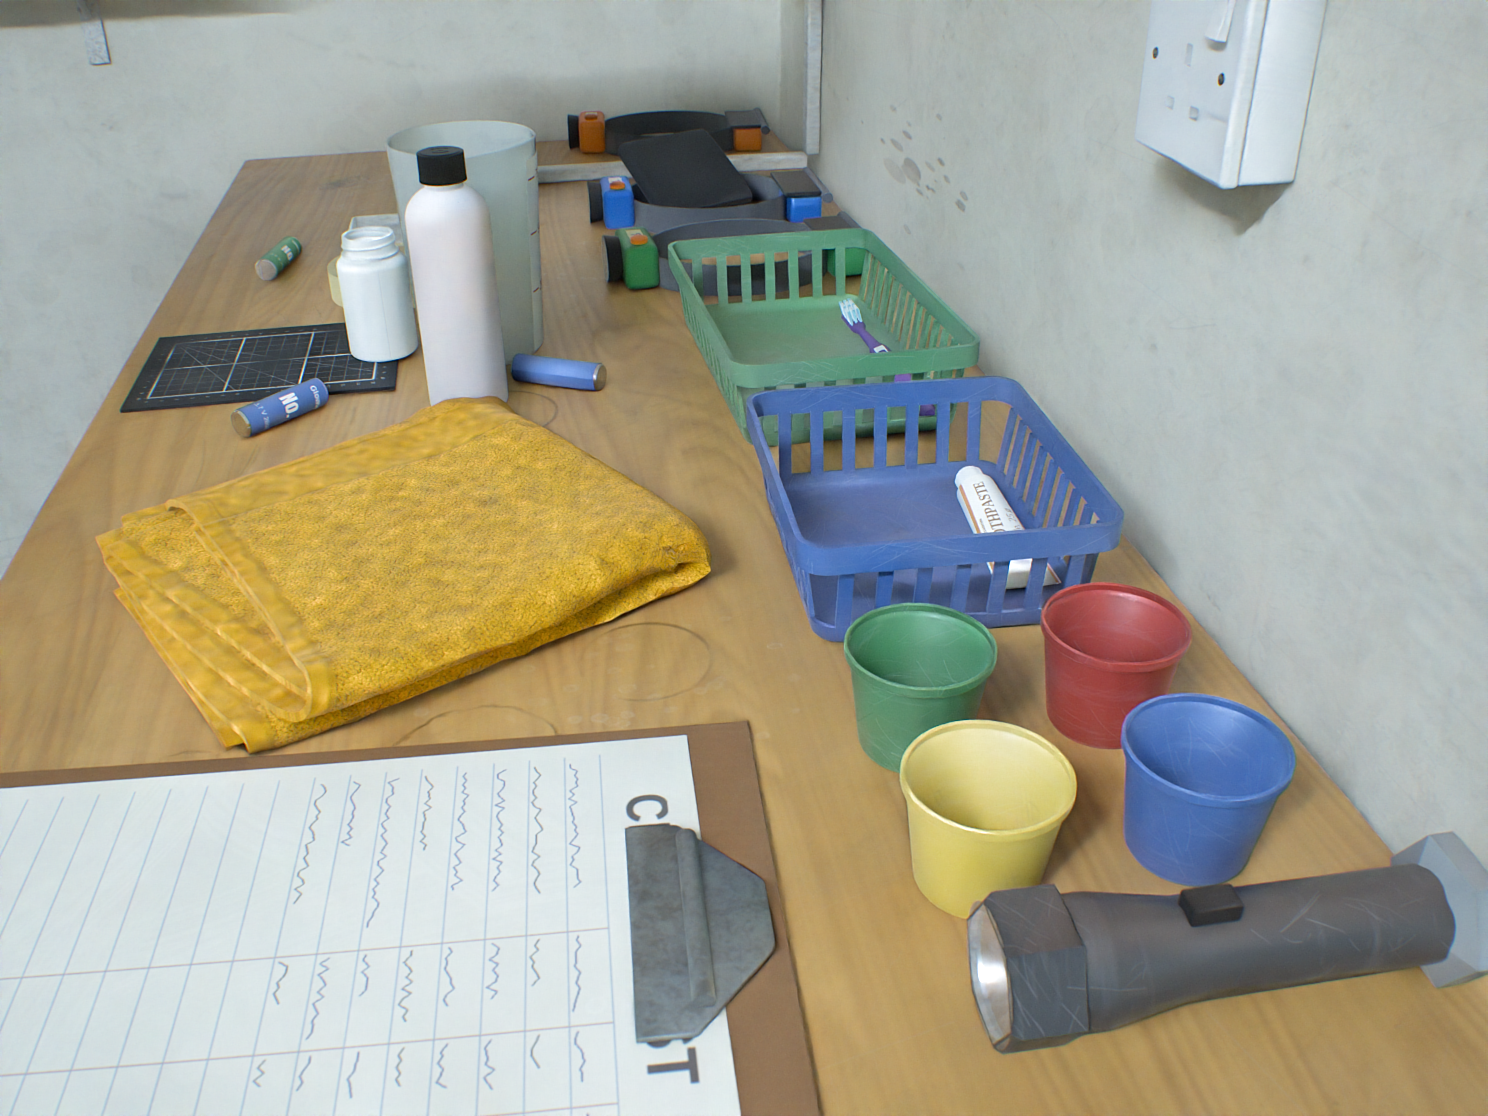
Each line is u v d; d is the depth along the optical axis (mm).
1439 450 471
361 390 877
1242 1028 426
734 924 461
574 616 623
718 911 466
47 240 1461
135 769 540
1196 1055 418
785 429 733
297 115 1445
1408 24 461
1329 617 551
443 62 1445
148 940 458
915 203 1063
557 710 578
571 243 1154
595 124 1411
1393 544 504
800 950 459
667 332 967
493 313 818
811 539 699
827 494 742
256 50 1403
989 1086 409
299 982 442
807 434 798
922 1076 413
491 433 735
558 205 1258
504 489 688
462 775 535
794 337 948
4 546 1638
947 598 648
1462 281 450
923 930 466
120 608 652
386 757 546
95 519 731
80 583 672
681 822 510
